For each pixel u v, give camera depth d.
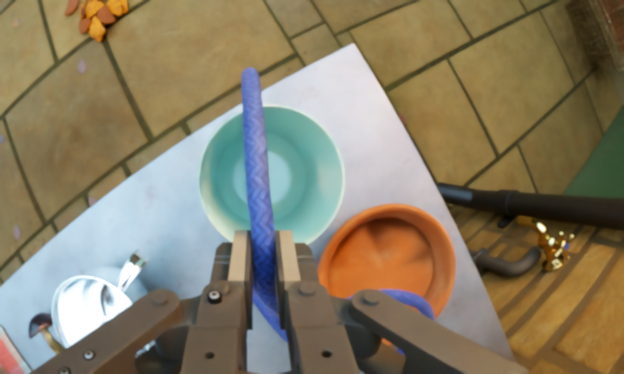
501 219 0.932
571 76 1.495
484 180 1.315
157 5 0.987
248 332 0.257
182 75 1.023
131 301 0.176
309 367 0.067
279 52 1.105
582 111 1.508
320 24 1.146
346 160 0.277
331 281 0.267
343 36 1.159
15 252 0.844
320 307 0.094
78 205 0.929
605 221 0.561
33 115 0.868
